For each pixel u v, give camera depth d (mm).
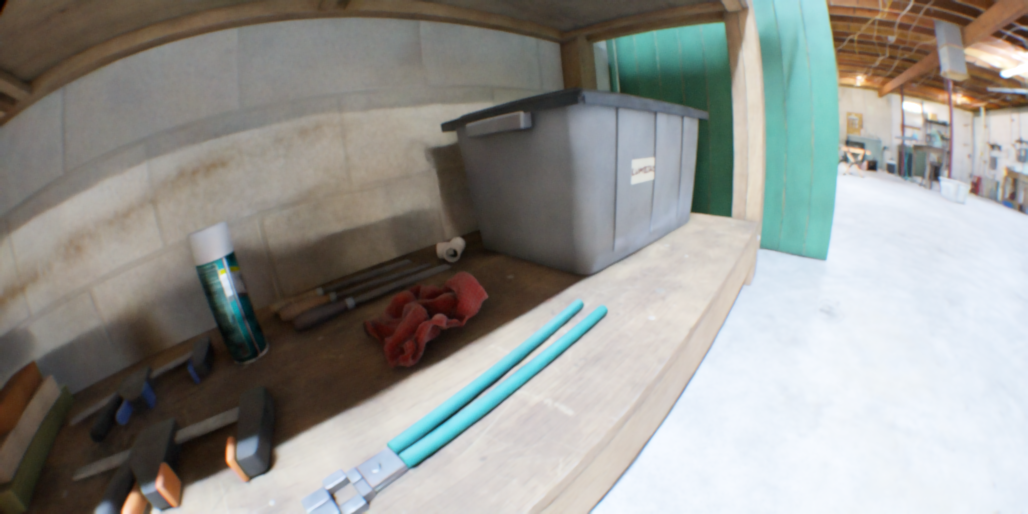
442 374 317
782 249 971
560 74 986
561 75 991
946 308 446
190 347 359
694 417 431
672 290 441
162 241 339
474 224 865
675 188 655
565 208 484
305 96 496
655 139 543
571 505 223
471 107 782
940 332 387
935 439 202
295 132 500
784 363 491
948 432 193
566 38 888
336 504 167
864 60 3679
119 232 263
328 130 549
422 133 704
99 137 190
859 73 4640
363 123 598
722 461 346
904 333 443
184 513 113
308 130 516
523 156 505
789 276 810
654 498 320
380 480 186
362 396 285
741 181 728
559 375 303
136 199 283
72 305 176
